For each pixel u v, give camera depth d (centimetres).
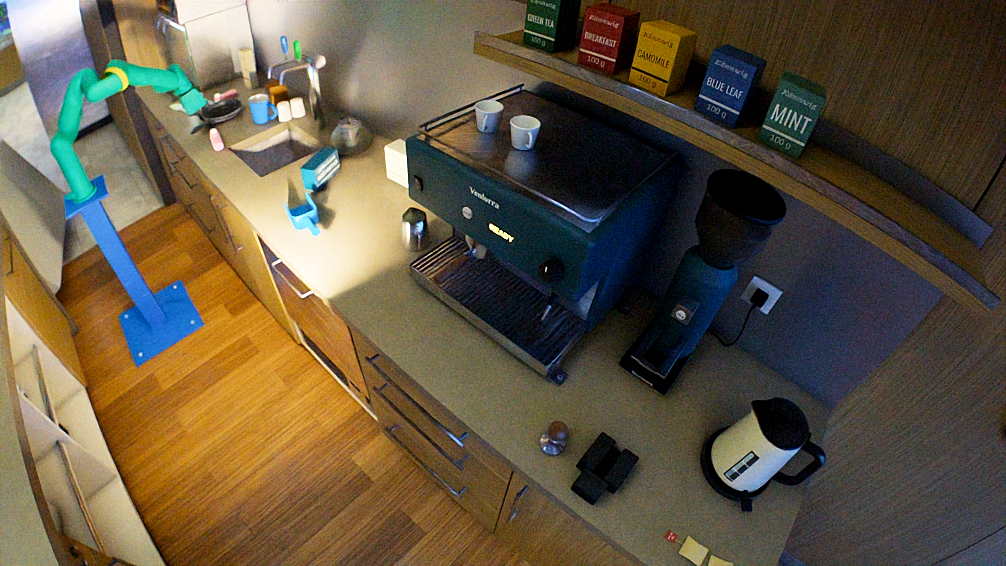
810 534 132.6
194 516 148.0
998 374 65.6
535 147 95.7
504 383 105.4
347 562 147.0
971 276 49.5
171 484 155.0
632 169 93.2
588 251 77.1
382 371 113.7
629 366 108.3
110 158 321.0
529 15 90.4
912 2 51.6
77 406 155.9
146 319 200.2
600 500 87.0
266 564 141.1
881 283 81.1
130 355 194.7
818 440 97.6
